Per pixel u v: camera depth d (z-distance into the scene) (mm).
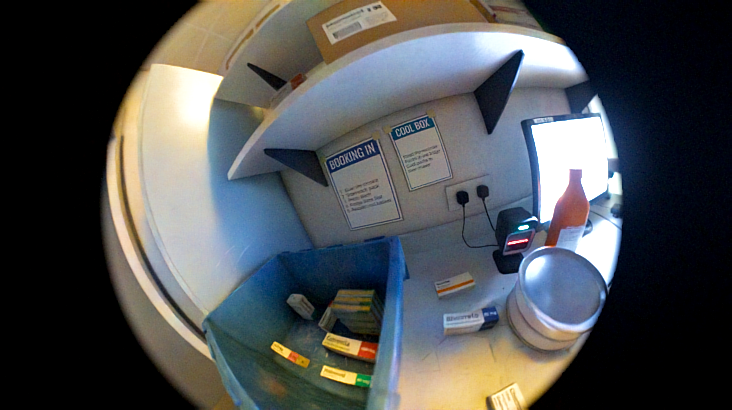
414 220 427
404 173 386
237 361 58
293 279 355
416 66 133
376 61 116
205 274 171
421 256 420
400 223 445
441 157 333
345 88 164
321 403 53
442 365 103
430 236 407
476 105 240
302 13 95
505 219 190
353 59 108
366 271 262
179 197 145
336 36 106
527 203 250
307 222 569
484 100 201
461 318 145
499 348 72
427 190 382
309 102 167
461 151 309
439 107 283
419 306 250
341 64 114
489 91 166
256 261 329
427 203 395
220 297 183
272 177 474
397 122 337
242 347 115
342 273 283
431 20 63
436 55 104
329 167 445
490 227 329
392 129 346
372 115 311
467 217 366
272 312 248
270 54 182
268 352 166
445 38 68
